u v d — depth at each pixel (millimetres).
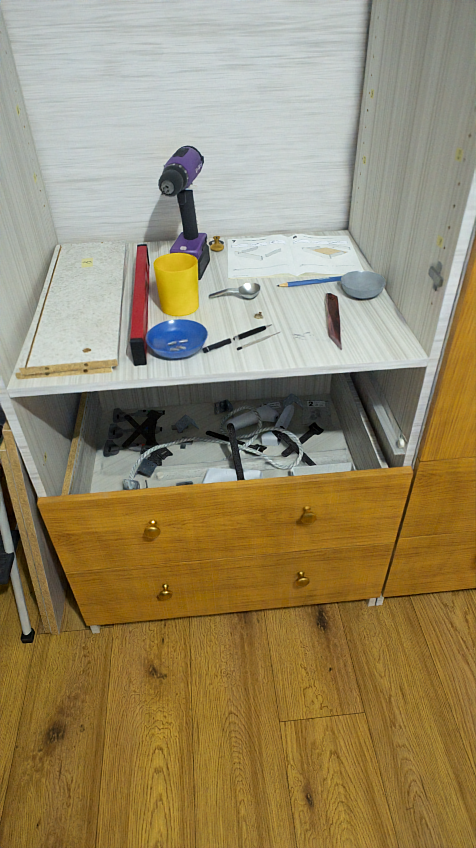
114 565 1206
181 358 954
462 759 1182
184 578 1263
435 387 977
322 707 1272
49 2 1036
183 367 933
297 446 1388
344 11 1089
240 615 1453
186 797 1141
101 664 1361
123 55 1103
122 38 1084
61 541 1135
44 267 1179
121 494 1068
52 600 1330
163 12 1063
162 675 1337
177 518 1121
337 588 1353
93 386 912
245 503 1110
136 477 1358
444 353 929
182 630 1425
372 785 1150
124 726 1250
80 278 1131
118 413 1533
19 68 1100
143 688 1314
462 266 829
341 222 1374
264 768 1179
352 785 1151
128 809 1127
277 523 1163
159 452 1405
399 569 1324
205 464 1366
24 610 1381
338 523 1182
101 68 1114
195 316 1062
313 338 993
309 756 1195
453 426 1023
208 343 988
